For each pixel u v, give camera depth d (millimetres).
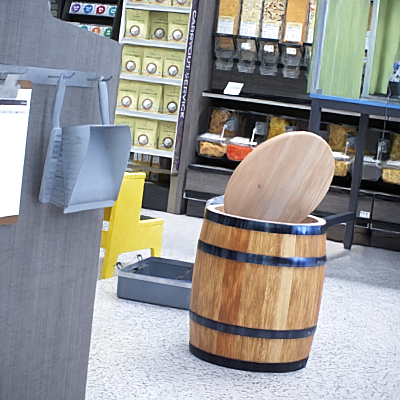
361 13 6059
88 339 2833
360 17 5994
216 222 3383
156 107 6871
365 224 6423
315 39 5355
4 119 2258
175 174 6958
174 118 6799
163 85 6885
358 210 6442
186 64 6761
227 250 3338
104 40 2660
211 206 3533
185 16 6759
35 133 2422
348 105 5237
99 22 11643
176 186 6920
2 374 2439
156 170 7006
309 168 3451
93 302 2828
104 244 4594
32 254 2492
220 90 7047
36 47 2365
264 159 3328
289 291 3331
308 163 3435
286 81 6873
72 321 2732
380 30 6209
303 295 3362
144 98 6882
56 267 2611
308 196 3531
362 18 6099
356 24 5946
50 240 2563
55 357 2673
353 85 6137
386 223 6367
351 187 6247
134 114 6901
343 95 5960
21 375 2523
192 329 3475
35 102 2400
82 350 2809
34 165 2440
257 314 3320
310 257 3363
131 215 4674
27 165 2411
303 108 6643
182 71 6788
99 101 2579
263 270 3307
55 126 2419
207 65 6959
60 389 2722
